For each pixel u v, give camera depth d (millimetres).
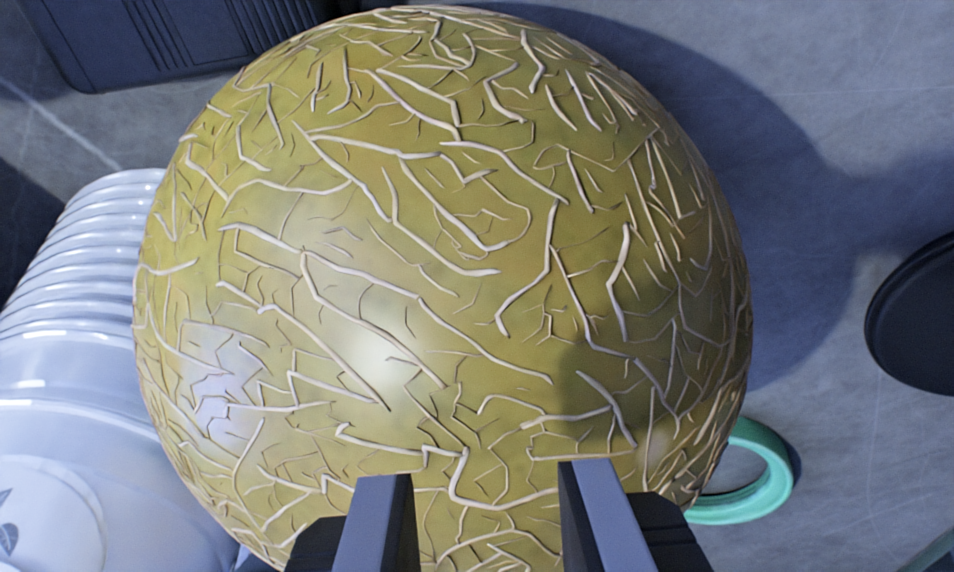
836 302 333
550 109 197
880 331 316
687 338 193
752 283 330
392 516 112
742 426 373
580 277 182
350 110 195
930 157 289
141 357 225
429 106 193
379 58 206
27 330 268
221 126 211
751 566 451
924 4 257
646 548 99
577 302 181
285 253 187
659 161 203
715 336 200
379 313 179
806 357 352
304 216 187
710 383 200
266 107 205
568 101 201
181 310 204
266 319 188
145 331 220
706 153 295
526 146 190
